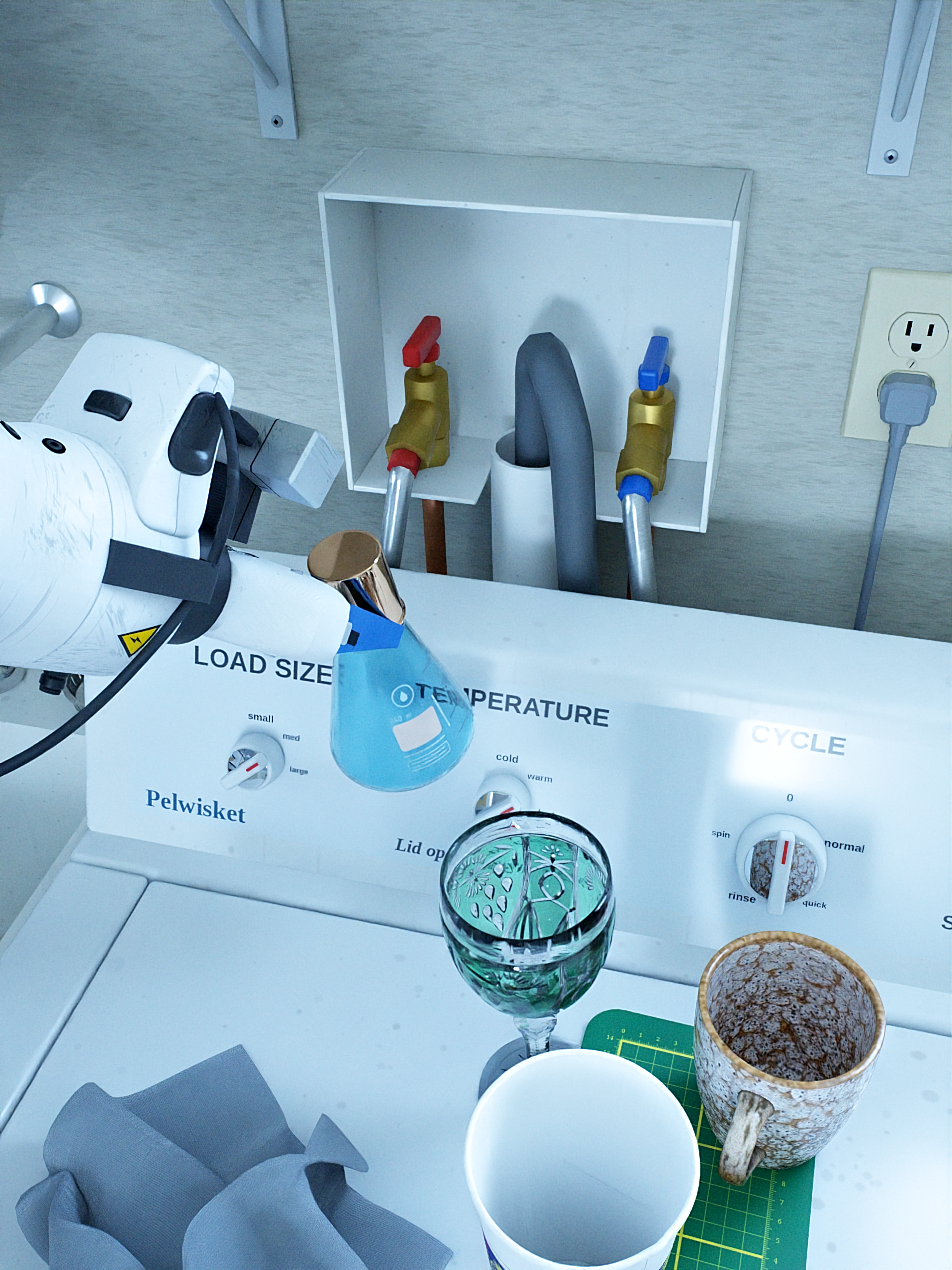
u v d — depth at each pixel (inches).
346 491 36.87
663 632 29.23
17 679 41.22
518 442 31.81
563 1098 20.42
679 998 28.34
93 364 18.43
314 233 31.97
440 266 31.49
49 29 30.37
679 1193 19.21
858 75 26.53
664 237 29.59
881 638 28.89
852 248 28.81
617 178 27.97
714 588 35.72
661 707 28.17
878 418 31.01
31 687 41.13
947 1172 25.00
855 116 27.04
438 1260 23.35
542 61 27.96
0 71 31.36
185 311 34.39
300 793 31.03
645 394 30.47
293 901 30.98
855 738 27.30
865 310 29.44
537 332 31.95
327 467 19.84
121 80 30.71
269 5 28.54
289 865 31.70
